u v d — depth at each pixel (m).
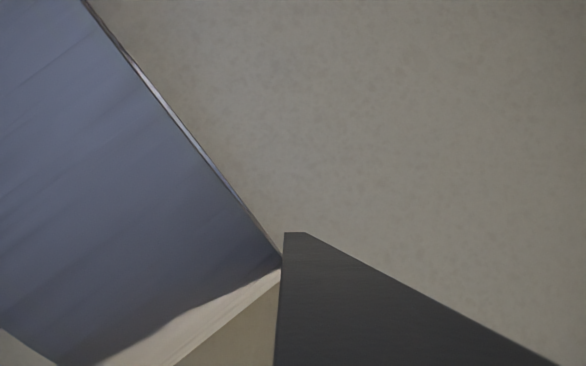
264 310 0.259
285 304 0.058
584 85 0.287
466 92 0.283
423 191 0.273
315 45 0.283
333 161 0.273
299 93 0.279
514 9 0.292
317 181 0.271
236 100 0.276
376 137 0.277
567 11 0.294
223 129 0.273
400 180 0.273
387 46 0.285
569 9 0.294
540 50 0.289
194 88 0.276
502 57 0.287
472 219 0.272
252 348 0.256
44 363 0.251
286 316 0.053
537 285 0.268
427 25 0.288
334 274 0.073
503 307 0.265
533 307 0.266
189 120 0.273
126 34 0.279
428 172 0.275
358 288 0.065
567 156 0.280
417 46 0.286
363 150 0.275
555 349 0.263
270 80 0.279
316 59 0.282
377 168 0.274
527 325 0.264
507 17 0.291
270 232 0.266
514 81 0.285
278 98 0.278
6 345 0.251
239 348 0.256
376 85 0.281
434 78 0.284
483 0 0.292
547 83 0.286
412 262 0.267
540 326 0.265
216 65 0.279
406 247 0.268
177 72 0.277
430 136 0.278
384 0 0.290
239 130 0.274
